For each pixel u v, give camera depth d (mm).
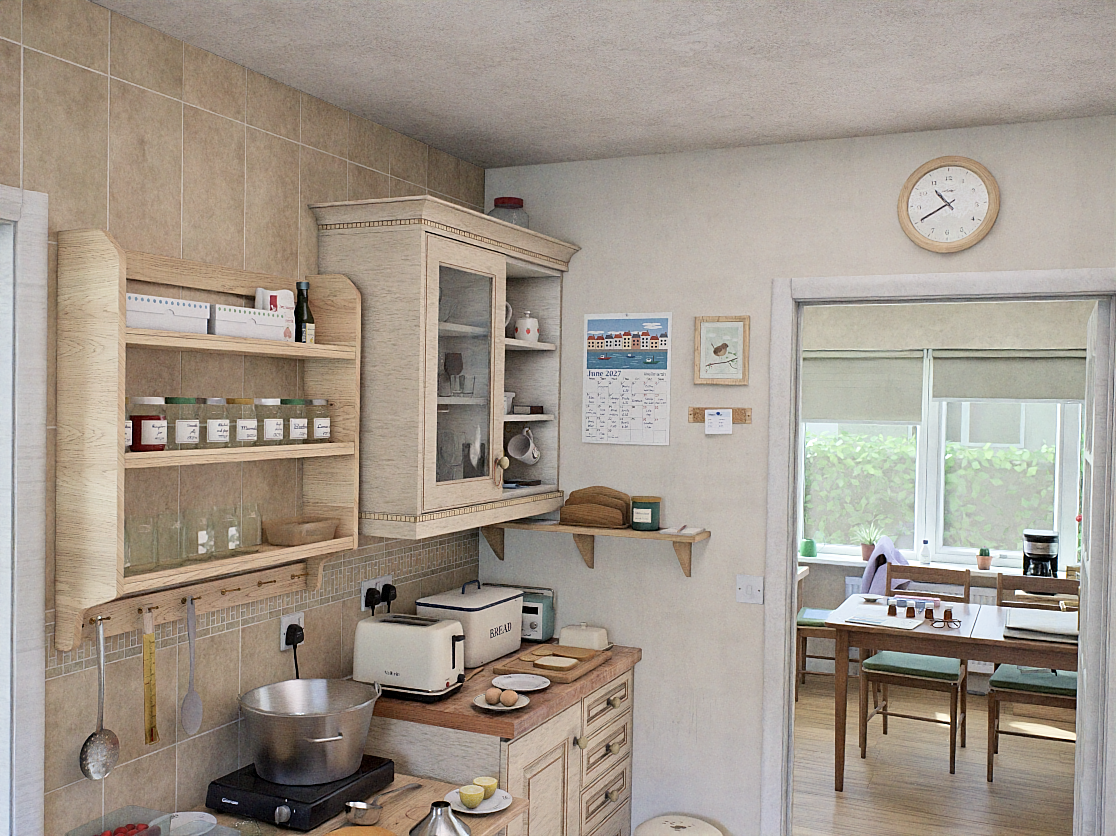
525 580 3582
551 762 2853
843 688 4662
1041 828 4309
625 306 3419
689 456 3335
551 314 3504
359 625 2822
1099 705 2906
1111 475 2871
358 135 2966
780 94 2695
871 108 2807
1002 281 2932
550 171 3524
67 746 2129
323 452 2590
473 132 3133
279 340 2451
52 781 2098
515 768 2651
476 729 2640
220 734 2527
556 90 2694
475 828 2352
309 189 2777
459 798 2504
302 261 2758
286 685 2656
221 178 2483
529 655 3183
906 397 6537
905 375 6540
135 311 2063
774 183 3211
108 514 2026
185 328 2184
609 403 3439
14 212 1976
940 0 2053
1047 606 5136
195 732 2381
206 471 2462
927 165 2988
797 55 2391
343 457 2720
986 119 2895
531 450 3428
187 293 2394
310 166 2778
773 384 3203
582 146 3282
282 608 2721
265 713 2596
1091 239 2854
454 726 2666
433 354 2743
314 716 2372
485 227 2948
